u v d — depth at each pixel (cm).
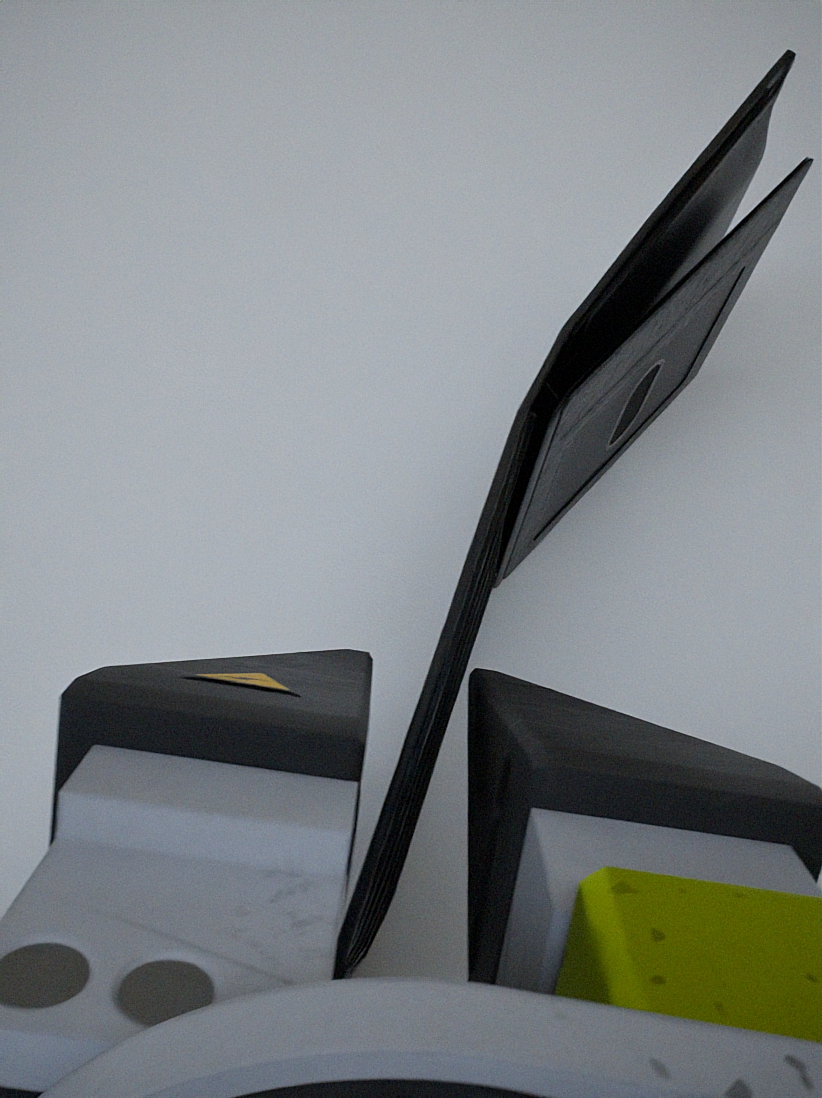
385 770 19.2
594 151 27.4
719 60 29.5
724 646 20.8
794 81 29.2
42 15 28.8
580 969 6.0
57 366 23.1
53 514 21.3
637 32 29.9
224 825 7.3
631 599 21.1
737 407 23.6
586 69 29.0
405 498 22.0
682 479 22.6
